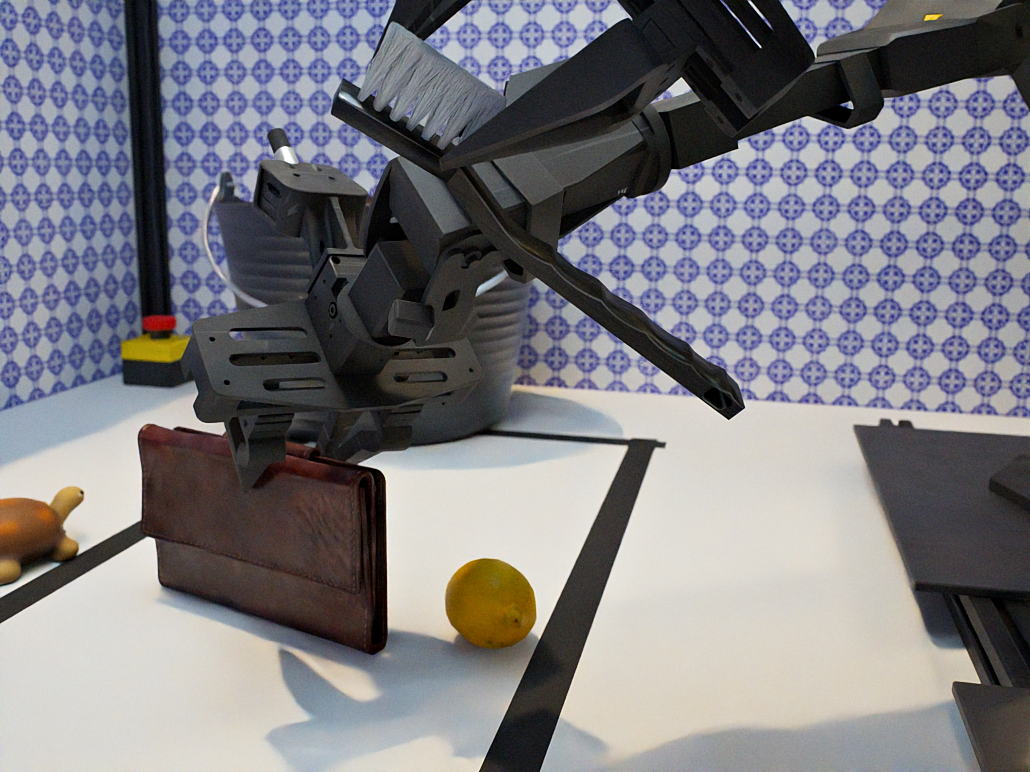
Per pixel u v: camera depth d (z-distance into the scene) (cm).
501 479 86.5
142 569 65.8
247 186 128.0
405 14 33.5
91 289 121.6
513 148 35.1
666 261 117.7
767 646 56.4
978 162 107.9
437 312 44.2
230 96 126.1
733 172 114.0
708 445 98.4
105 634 56.5
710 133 45.4
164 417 106.0
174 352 119.8
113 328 126.4
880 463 79.9
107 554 68.2
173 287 133.2
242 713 48.6
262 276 92.3
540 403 115.2
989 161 107.6
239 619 58.8
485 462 91.5
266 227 89.9
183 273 132.5
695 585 64.7
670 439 100.4
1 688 50.3
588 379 122.7
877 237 111.8
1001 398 112.1
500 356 98.7
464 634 54.3
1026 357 110.6
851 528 75.6
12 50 105.8
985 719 42.0
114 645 55.2
